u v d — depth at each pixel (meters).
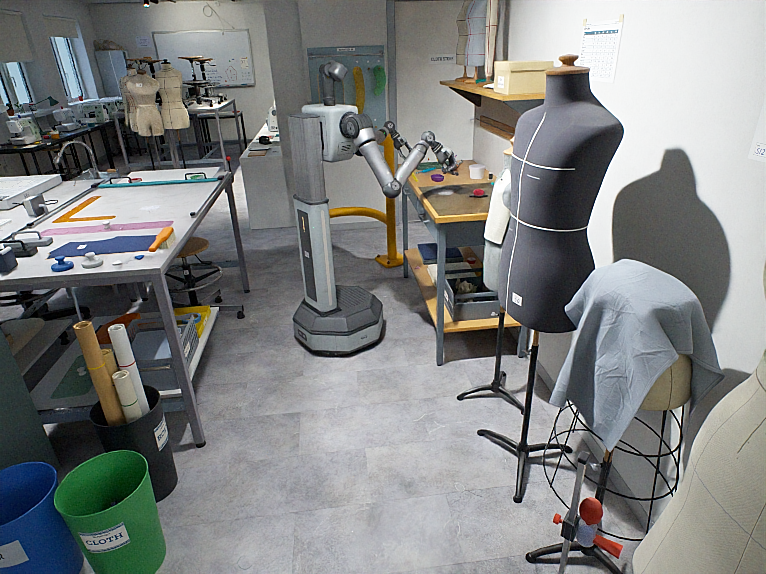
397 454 2.214
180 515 1.956
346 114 2.489
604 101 1.881
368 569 1.728
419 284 3.251
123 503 1.539
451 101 4.699
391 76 4.454
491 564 1.730
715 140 1.359
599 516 1.009
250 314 3.451
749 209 1.266
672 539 0.898
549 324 1.654
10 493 1.701
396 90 4.562
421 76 4.571
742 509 0.738
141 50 9.274
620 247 1.853
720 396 1.416
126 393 1.811
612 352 1.279
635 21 1.659
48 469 1.690
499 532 1.843
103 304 3.664
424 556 1.765
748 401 0.748
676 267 1.556
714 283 1.404
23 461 1.960
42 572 1.610
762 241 1.235
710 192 1.392
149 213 2.556
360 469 2.142
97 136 8.823
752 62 1.223
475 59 2.871
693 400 1.230
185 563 1.770
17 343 2.533
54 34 7.754
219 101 7.232
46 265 1.949
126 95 6.324
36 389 2.260
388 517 1.917
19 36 6.844
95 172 3.715
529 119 1.605
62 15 7.949
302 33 4.232
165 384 2.208
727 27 1.289
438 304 2.641
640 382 1.194
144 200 2.794
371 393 2.614
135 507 1.587
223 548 1.819
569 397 1.457
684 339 1.166
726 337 1.376
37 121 7.261
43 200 2.614
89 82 8.863
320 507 1.969
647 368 1.162
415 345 3.024
